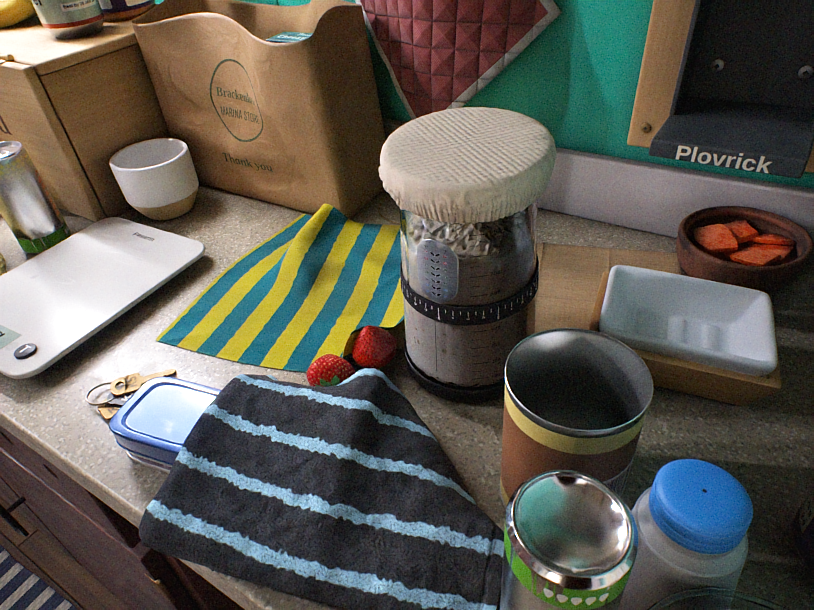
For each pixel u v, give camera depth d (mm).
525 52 569
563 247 577
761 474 372
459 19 532
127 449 409
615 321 433
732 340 432
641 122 528
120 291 560
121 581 891
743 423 403
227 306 555
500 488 375
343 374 435
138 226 657
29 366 486
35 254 659
